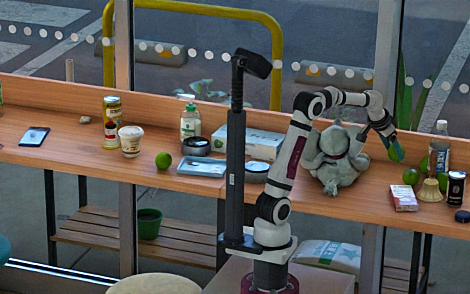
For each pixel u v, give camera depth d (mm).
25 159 3733
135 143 3715
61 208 5405
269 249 3201
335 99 3227
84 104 4055
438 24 8317
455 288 4804
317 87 7029
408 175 3556
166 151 3793
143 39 7823
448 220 3374
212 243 4737
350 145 3484
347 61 7499
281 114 3825
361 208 3434
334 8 8633
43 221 5277
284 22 8269
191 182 3574
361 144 3477
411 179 3555
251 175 3568
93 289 4551
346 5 8716
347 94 3271
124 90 3999
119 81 4163
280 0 8799
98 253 5008
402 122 4182
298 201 3468
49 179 4661
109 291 3488
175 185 3585
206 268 4572
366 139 3756
